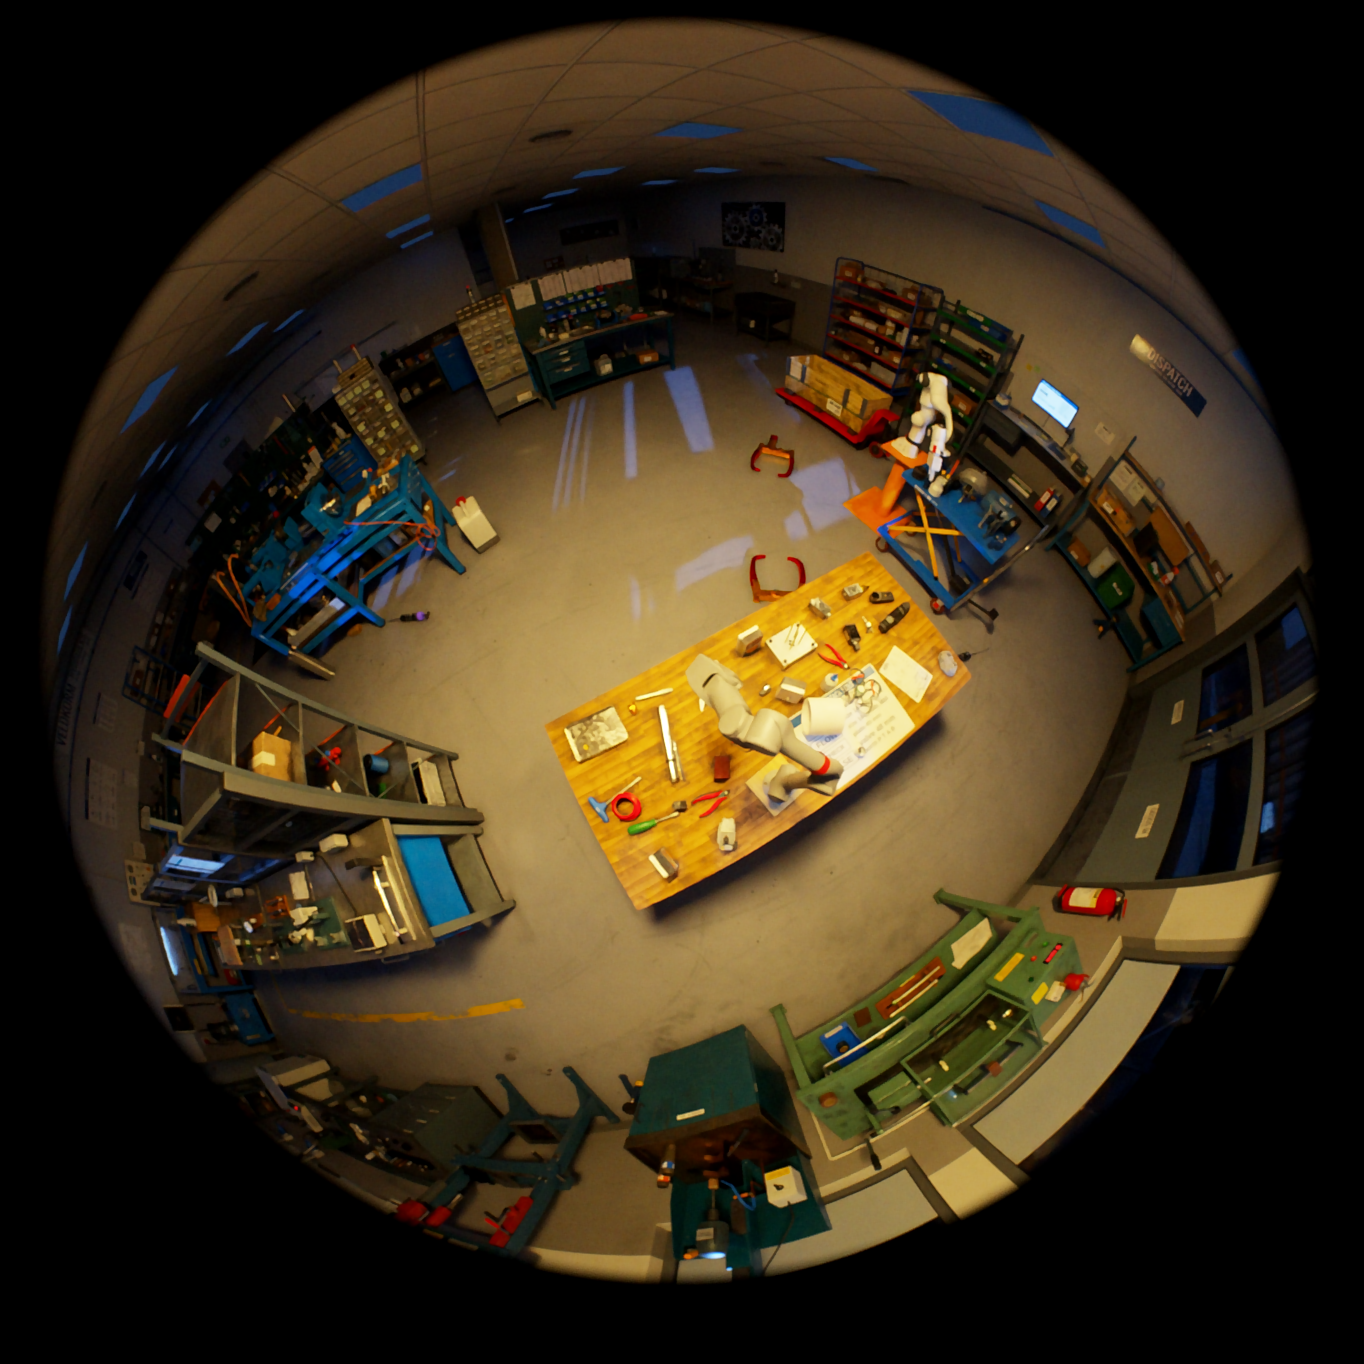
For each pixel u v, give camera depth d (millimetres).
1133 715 1582
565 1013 1377
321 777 1158
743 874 1738
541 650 2395
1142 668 1688
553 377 3450
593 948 1584
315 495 1547
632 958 1553
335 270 1232
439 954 1511
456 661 2411
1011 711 1937
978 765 1825
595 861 1814
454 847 1684
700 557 2625
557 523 2898
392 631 2590
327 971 1260
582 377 3881
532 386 3854
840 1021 997
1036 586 2350
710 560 2608
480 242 3330
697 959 1536
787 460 3073
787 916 1608
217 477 2560
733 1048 1090
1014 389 2129
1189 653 967
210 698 2537
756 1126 536
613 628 2425
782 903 1645
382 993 1282
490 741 2145
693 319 5376
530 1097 995
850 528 2677
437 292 3264
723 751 1212
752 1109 591
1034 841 1515
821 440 3215
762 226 2981
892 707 1220
